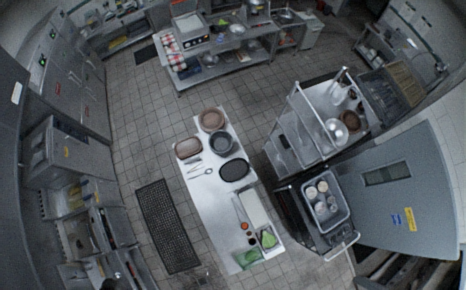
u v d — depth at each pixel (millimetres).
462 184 431
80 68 2122
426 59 1962
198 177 1734
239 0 3601
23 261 398
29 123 1289
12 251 354
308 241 1868
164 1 2709
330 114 1323
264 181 2583
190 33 1960
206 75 2889
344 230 1568
